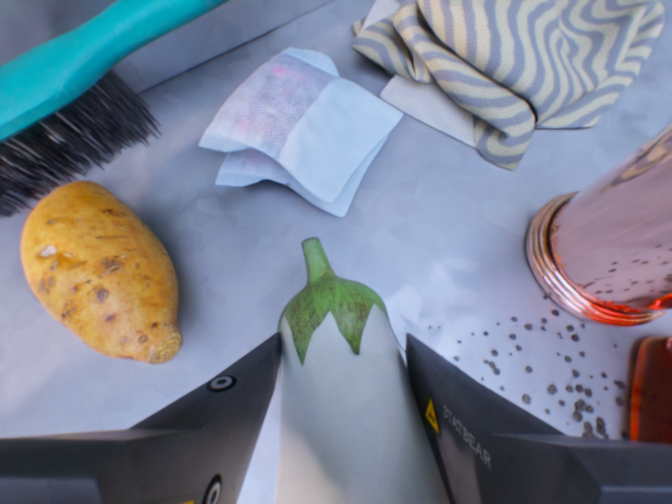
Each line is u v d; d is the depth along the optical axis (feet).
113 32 0.482
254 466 0.455
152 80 0.701
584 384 0.480
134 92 0.700
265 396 0.333
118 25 0.481
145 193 0.619
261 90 0.529
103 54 0.489
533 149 0.630
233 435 0.263
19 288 0.558
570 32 0.723
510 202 0.591
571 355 0.495
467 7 0.567
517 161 0.600
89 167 0.644
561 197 0.556
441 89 0.669
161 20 0.499
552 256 0.509
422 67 0.637
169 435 0.182
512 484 0.187
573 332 0.507
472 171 0.616
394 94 0.672
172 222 0.595
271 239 0.578
